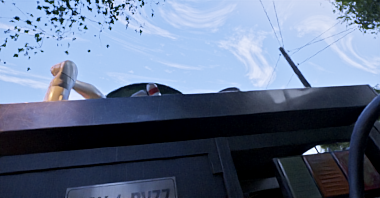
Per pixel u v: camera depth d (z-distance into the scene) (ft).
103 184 2.078
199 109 2.424
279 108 2.538
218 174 2.247
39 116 2.180
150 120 2.271
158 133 2.903
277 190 5.729
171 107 2.408
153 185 2.114
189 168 2.263
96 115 2.250
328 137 2.625
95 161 2.177
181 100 2.487
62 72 2.868
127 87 13.768
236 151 2.439
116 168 2.194
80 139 2.739
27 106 2.246
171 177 2.182
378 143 2.593
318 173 2.290
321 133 2.655
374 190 2.256
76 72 3.138
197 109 2.421
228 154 2.327
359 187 1.116
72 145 2.859
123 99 2.422
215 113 2.406
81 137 2.695
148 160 2.282
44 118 2.170
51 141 2.677
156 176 2.177
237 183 2.128
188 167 2.269
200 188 2.137
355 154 1.138
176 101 2.471
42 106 2.263
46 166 2.099
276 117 2.996
